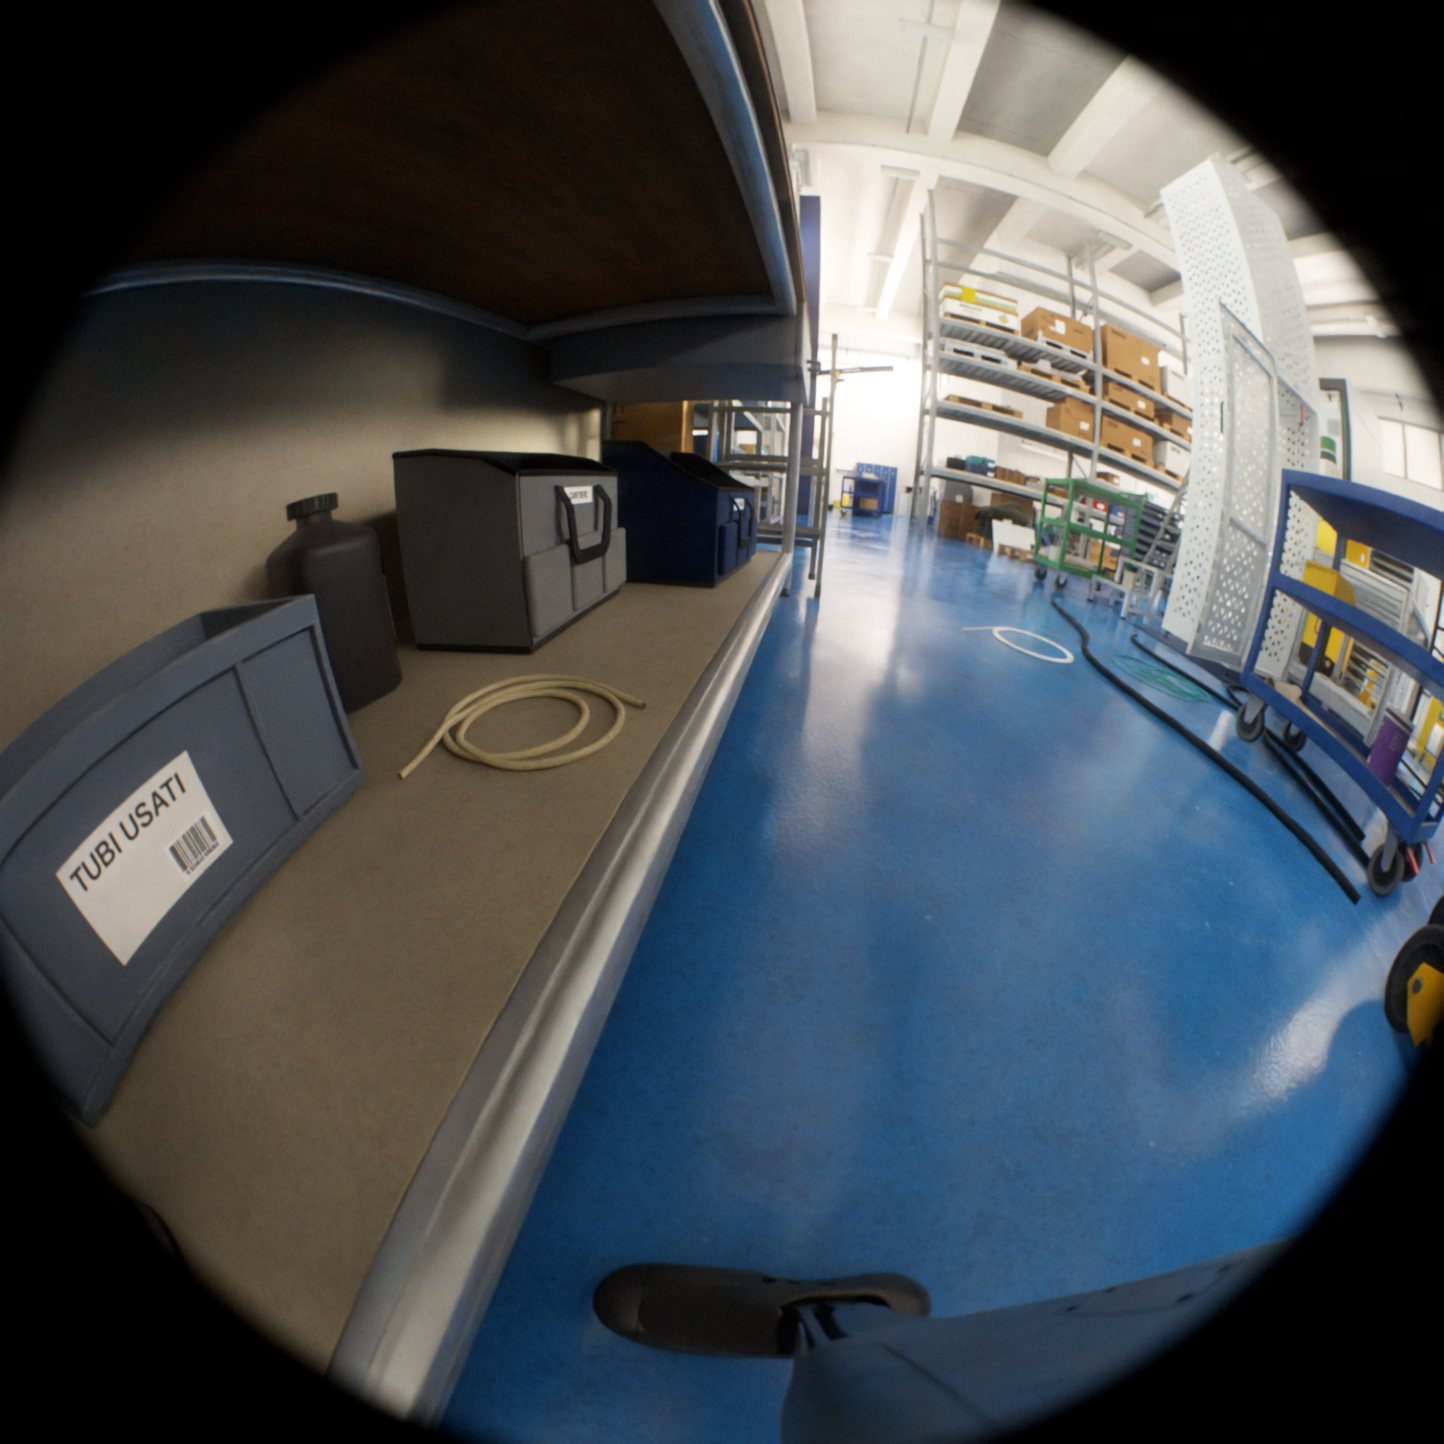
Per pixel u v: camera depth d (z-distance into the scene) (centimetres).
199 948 11.8
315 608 22.8
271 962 14.8
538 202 31.3
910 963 36.4
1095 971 31.8
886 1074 26.9
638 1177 19.5
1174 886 39.1
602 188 30.9
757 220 38.4
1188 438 383.3
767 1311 8.8
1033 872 45.4
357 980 16.2
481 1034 15.8
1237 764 65.5
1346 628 36.3
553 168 24.0
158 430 14.5
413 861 24.6
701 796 58.4
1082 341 378.8
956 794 59.7
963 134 196.6
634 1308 9.4
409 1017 15.4
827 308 1101.6
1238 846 42.4
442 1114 11.7
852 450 1423.1
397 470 45.8
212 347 16.1
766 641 113.3
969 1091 24.3
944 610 160.2
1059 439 509.4
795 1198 18.4
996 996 31.9
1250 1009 19.1
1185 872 40.7
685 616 74.3
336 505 36.6
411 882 23.1
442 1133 10.9
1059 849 48.5
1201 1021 21.6
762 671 95.9
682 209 38.6
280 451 37.2
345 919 19.3
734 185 32.2
